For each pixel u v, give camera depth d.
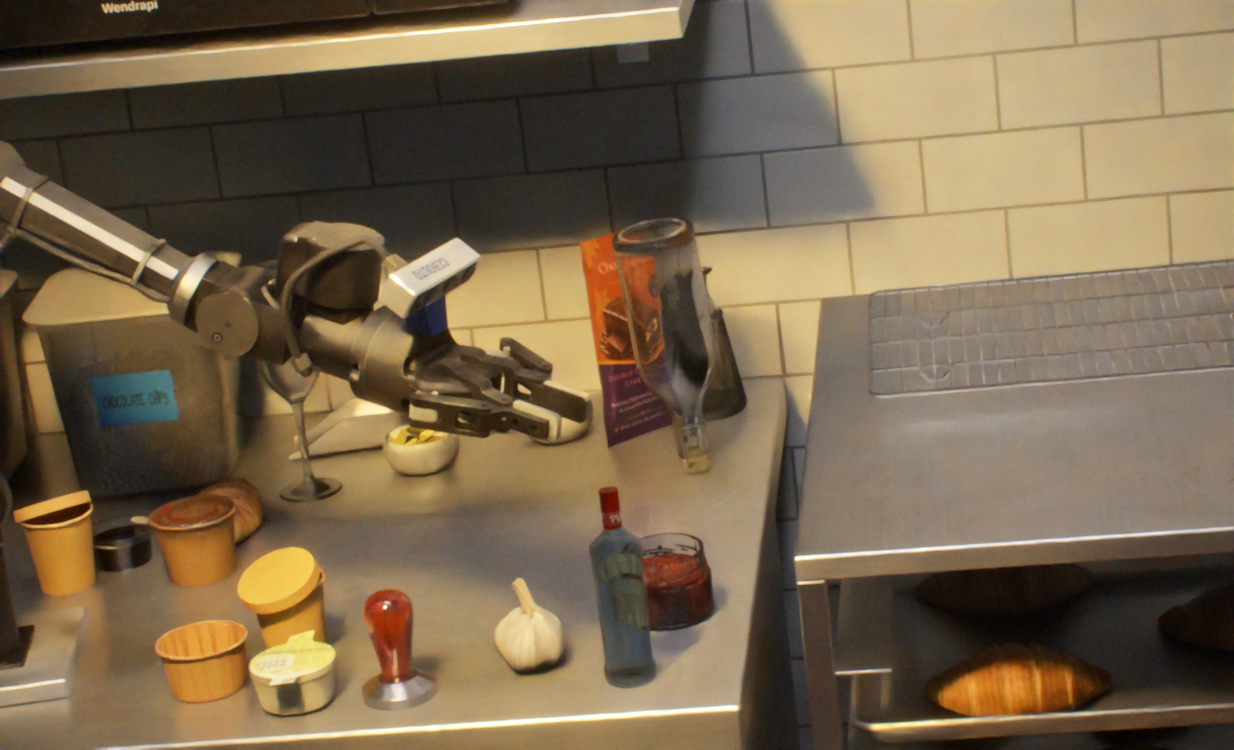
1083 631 2.530
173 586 2.606
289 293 2.238
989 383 2.590
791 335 2.931
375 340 2.235
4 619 2.444
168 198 2.942
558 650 2.337
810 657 2.298
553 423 2.184
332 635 2.464
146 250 2.294
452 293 2.948
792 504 2.989
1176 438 2.417
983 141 2.851
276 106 2.901
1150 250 2.872
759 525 2.584
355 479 2.807
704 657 2.339
